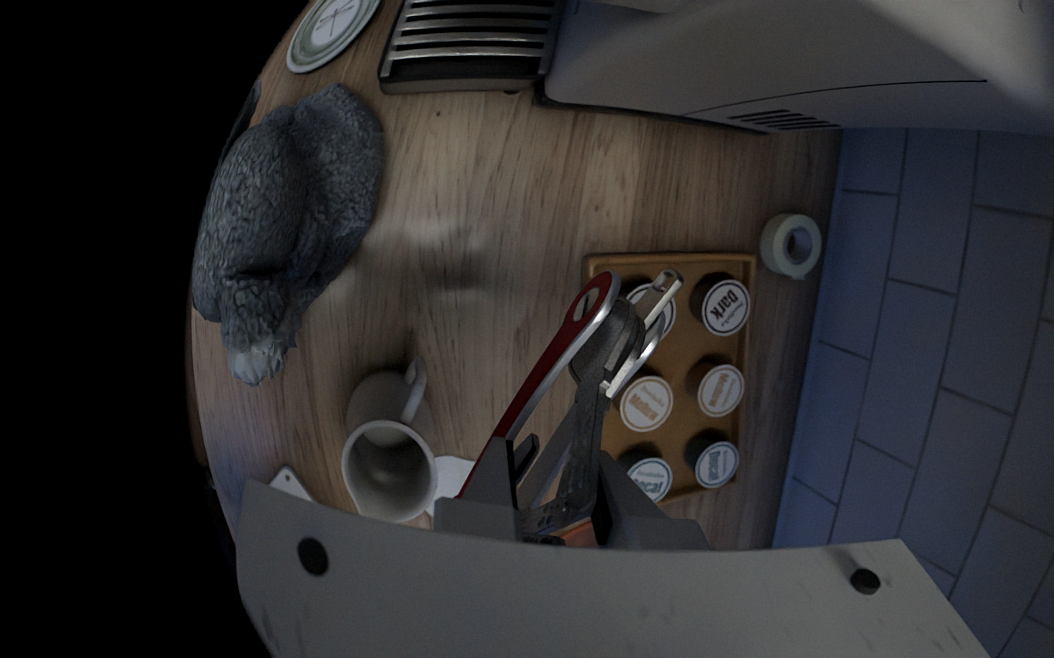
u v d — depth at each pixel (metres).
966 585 0.380
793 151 0.443
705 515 0.501
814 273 0.498
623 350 0.125
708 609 0.072
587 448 0.100
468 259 0.306
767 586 0.082
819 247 0.467
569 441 0.131
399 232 0.268
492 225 0.310
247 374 0.097
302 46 0.139
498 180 0.303
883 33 0.135
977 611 0.368
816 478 0.524
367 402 0.237
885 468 0.454
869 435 0.469
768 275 0.466
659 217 0.387
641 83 0.236
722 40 0.162
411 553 0.055
